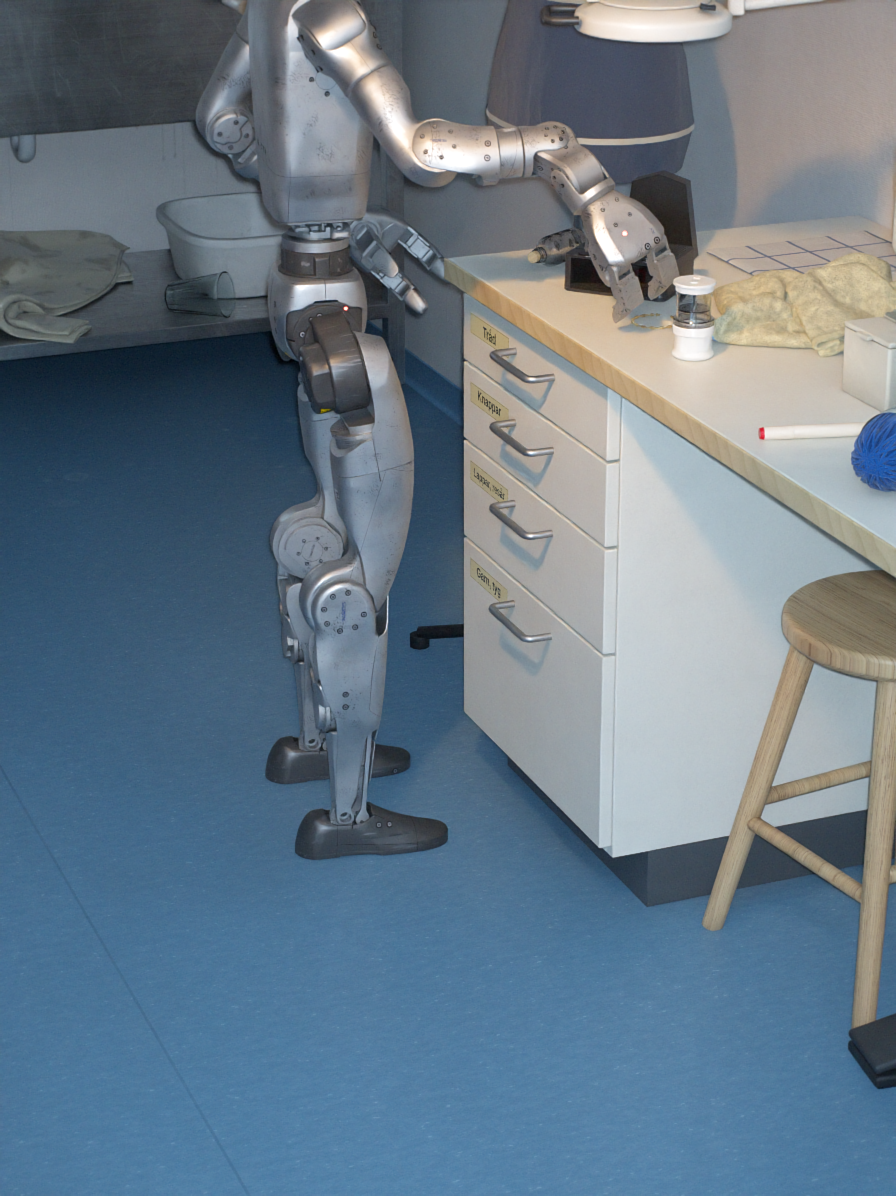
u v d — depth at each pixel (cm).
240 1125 305.8
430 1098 310.9
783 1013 328.1
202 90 511.6
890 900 354.4
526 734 364.8
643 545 333.7
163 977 336.3
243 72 353.1
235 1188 294.5
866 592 332.9
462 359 533.4
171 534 479.4
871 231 373.8
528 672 361.0
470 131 321.7
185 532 480.3
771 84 401.8
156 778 388.4
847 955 341.1
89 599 451.3
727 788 351.0
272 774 386.7
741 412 300.4
